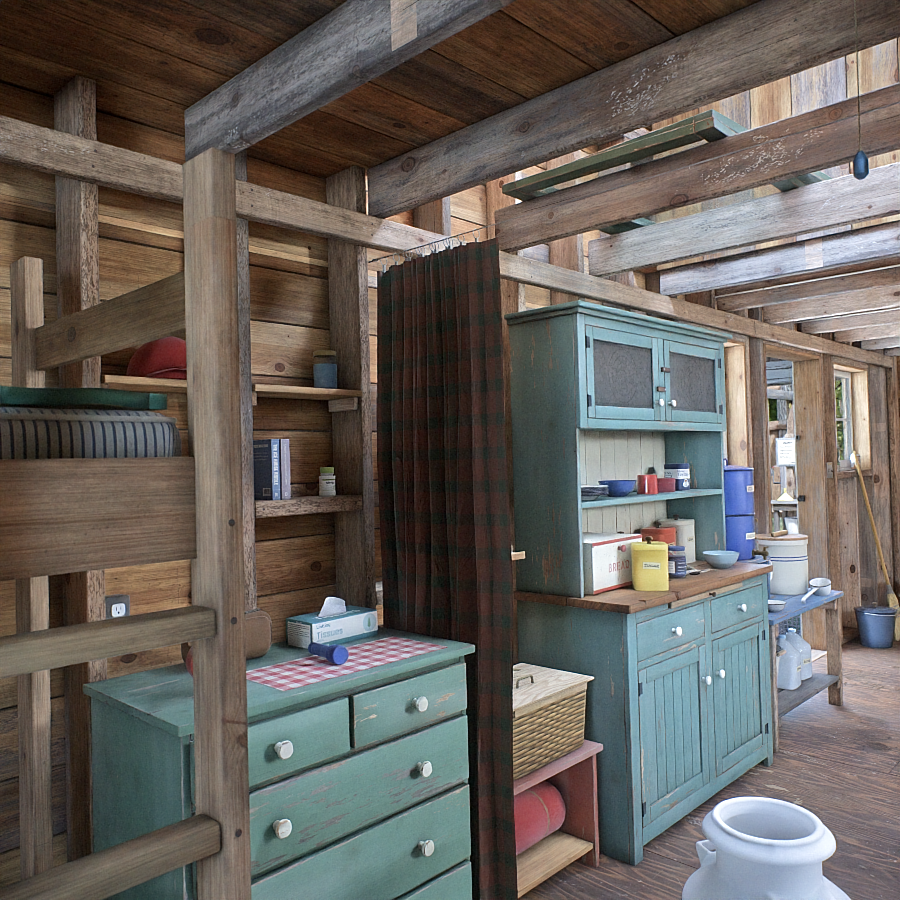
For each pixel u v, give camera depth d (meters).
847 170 3.173
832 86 3.211
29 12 1.581
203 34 1.679
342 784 1.757
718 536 3.560
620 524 3.437
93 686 1.772
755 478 4.648
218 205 1.121
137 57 1.764
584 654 2.717
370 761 1.817
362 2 1.527
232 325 1.059
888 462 6.409
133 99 1.962
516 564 2.923
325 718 1.729
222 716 1.033
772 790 3.141
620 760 2.620
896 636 5.531
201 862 1.149
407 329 2.309
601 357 2.843
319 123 2.129
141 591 2.057
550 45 1.761
